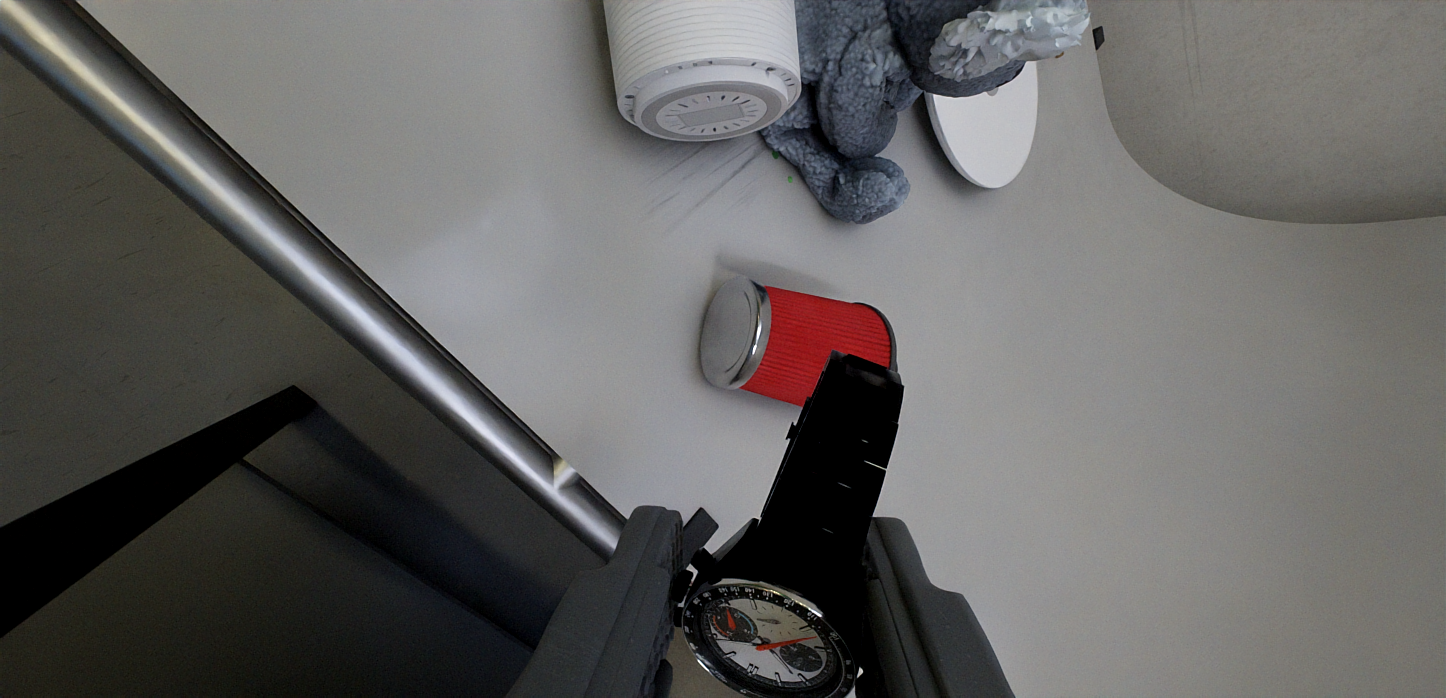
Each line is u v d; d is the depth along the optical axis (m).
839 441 0.086
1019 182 0.571
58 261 0.565
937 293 0.481
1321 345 0.537
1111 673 0.402
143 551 0.464
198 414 0.640
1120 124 0.810
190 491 0.337
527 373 0.253
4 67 0.535
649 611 0.076
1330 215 0.718
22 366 0.554
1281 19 0.622
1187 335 0.594
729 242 0.325
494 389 0.244
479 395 0.249
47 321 0.563
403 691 0.600
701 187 0.310
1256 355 0.556
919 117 0.445
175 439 0.629
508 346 0.247
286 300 0.684
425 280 0.224
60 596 0.436
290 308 0.687
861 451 0.086
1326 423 0.478
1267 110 0.686
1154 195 0.730
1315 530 0.422
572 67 0.257
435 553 0.814
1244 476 0.474
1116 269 0.649
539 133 0.249
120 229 0.591
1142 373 0.569
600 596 0.077
